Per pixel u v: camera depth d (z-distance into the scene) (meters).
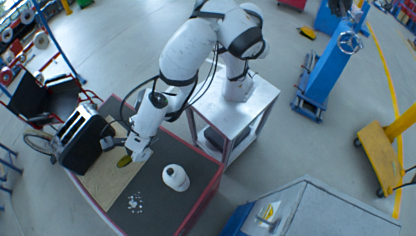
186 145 0.692
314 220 0.299
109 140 0.508
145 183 0.604
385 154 1.269
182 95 0.553
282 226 0.304
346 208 0.302
